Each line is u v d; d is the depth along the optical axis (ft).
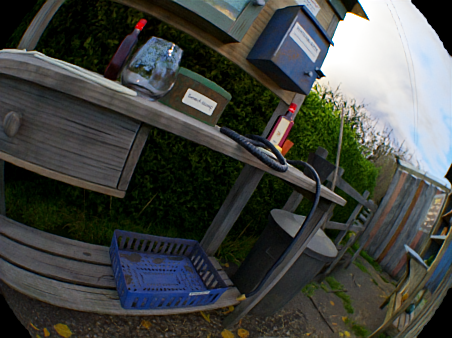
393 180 10.994
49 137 0.654
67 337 1.133
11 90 0.429
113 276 2.046
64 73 0.536
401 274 8.400
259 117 4.175
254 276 3.326
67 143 0.717
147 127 0.888
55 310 1.385
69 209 3.083
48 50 1.879
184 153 3.830
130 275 2.219
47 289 1.208
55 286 1.330
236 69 3.688
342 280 6.340
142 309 1.826
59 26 1.741
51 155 0.689
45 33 1.694
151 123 0.821
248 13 1.738
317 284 5.412
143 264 2.539
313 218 2.335
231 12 1.929
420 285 2.343
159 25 2.465
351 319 3.928
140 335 1.917
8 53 0.365
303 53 2.111
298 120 4.702
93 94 0.641
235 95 3.830
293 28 1.882
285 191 5.866
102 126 0.778
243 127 4.149
